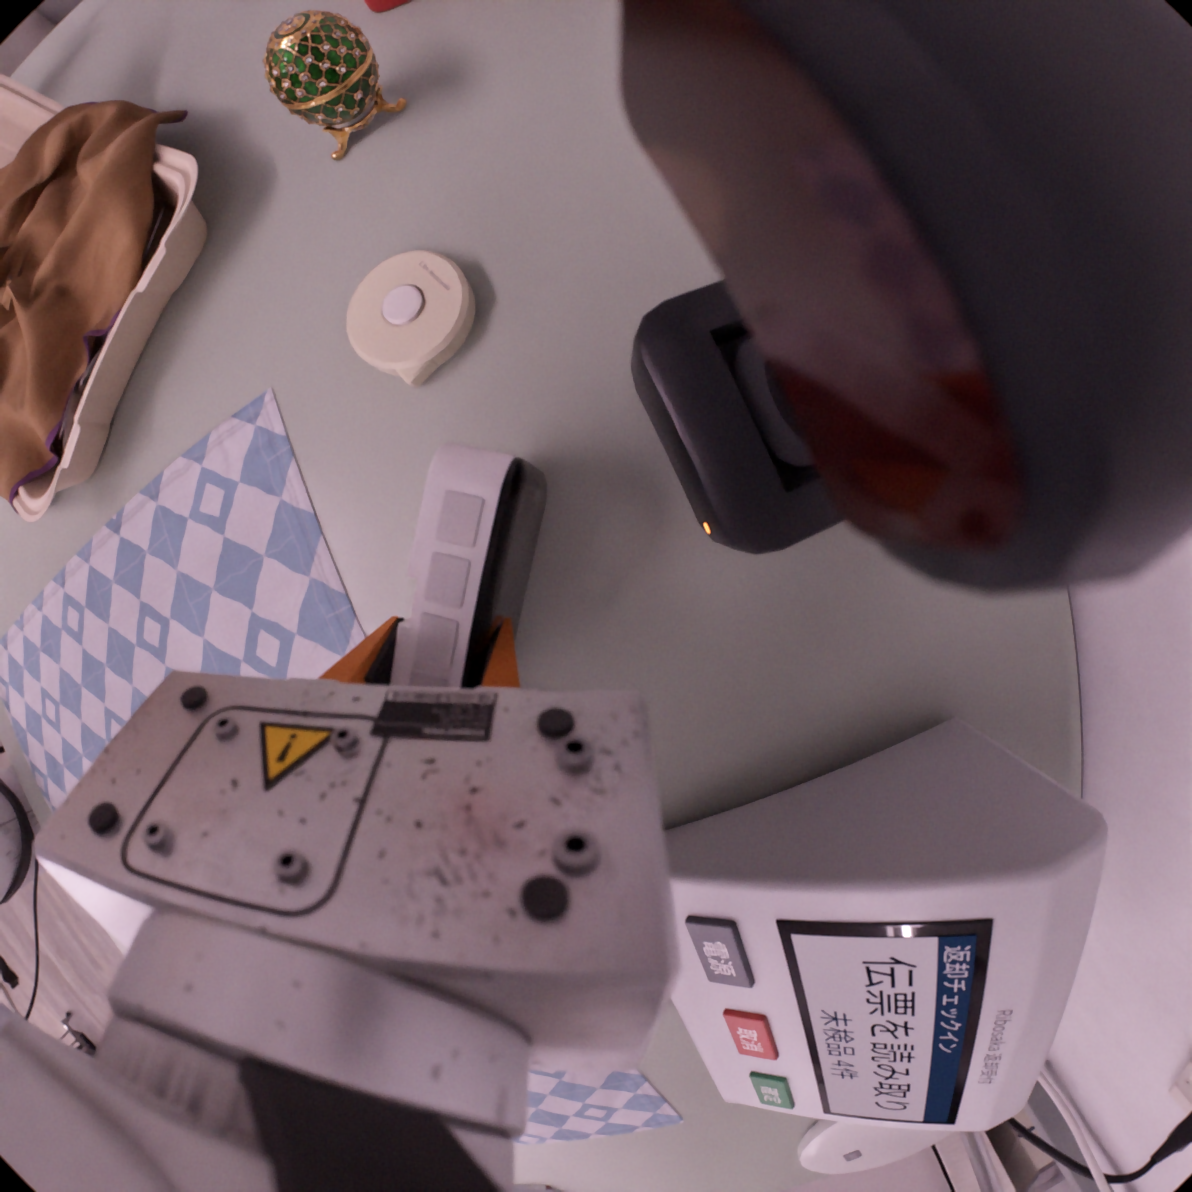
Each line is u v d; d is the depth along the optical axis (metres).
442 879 0.059
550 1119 0.255
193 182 0.136
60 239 0.121
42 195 0.114
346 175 0.172
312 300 0.182
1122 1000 0.170
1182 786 0.139
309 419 0.190
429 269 0.167
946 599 0.197
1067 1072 0.223
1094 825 0.102
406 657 0.135
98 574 0.201
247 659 0.206
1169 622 0.140
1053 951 0.103
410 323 0.172
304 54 0.103
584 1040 0.061
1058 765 0.209
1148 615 0.152
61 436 0.167
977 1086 0.125
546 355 0.186
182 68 0.150
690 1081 0.246
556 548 0.197
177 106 0.157
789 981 0.161
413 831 0.065
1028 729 0.206
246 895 0.051
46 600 0.205
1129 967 0.169
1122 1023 0.165
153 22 0.134
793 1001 0.163
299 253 0.178
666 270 0.180
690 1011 0.198
